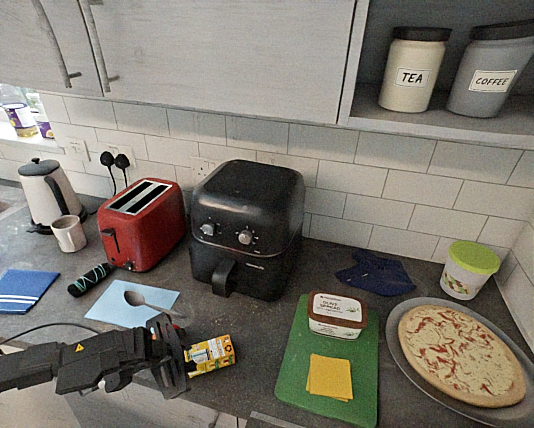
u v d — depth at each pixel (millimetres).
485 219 927
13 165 1367
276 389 681
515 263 916
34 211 1074
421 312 854
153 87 650
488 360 746
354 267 1006
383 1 713
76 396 946
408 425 641
